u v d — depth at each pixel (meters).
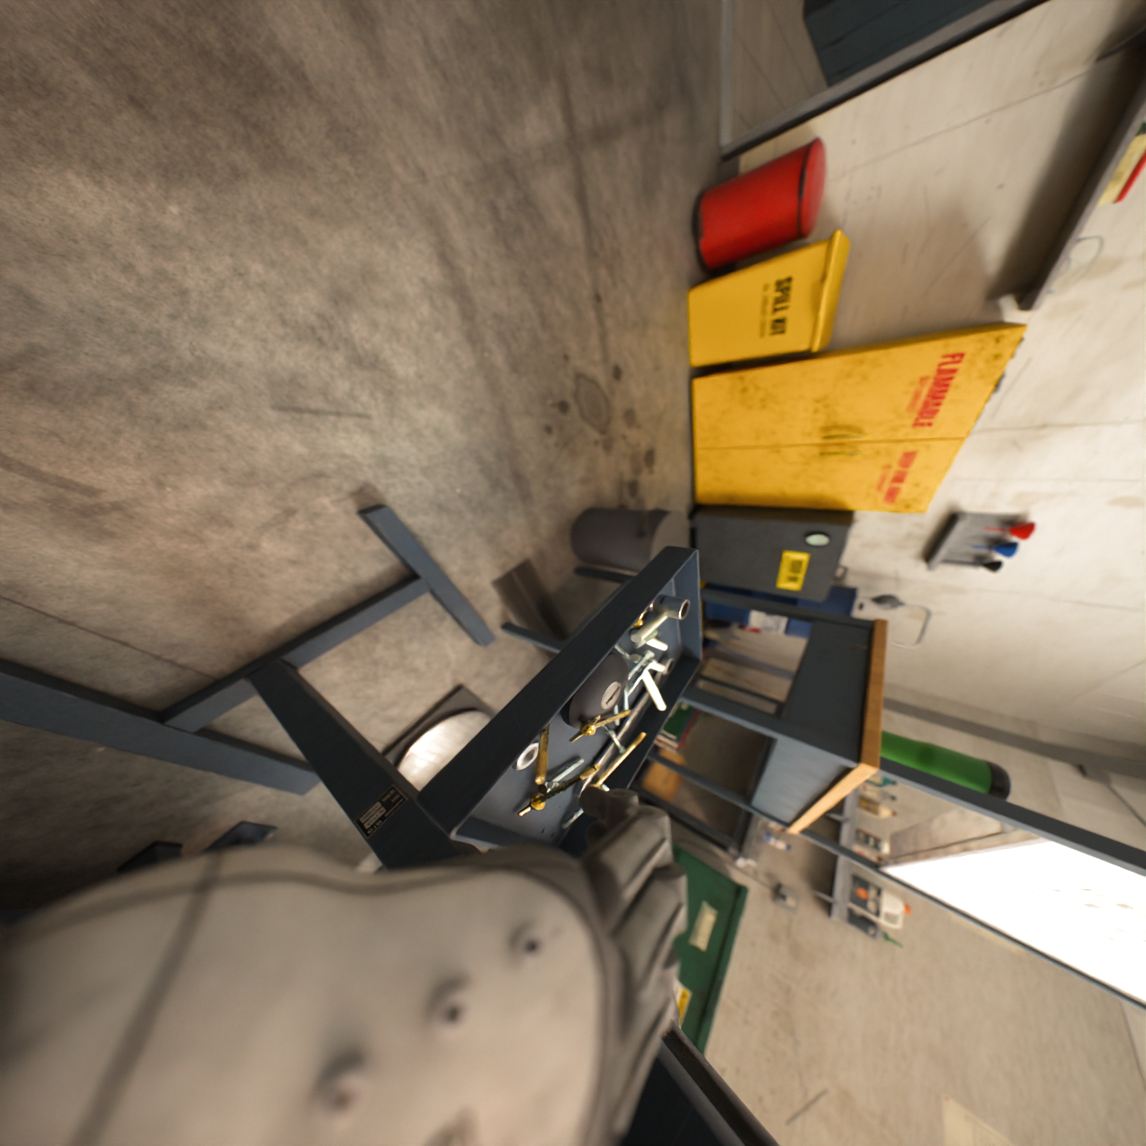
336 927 0.061
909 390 1.296
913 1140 1.357
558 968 0.068
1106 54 0.912
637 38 0.916
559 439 1.082
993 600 2.085
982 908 0.807
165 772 0.560
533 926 0.070
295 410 0.569
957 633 2.362
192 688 0.559
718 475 1.951
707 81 1.197
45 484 0.409
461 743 1.038
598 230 0.984
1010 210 1.152
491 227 0.744
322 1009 0.053
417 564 0.762
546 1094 0.060
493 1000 0.062
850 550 2.316
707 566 2.332
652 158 1.081
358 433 0.649
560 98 0.790
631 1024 0.074
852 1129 1.397
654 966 0.089
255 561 0.580
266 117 0.467
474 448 0.852
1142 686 2.017
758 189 1.216
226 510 0.536
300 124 0.493
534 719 0.204
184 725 0.529
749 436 1.711
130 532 0.468
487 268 0.760
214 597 0.551
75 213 0.381
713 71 1.209
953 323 1.388
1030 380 1.395
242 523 0.554
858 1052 1.540
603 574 1.253
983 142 1.092
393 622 0.804
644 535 1.080
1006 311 1.303
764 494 1.894
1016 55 0.979
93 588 0.456
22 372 0.381
